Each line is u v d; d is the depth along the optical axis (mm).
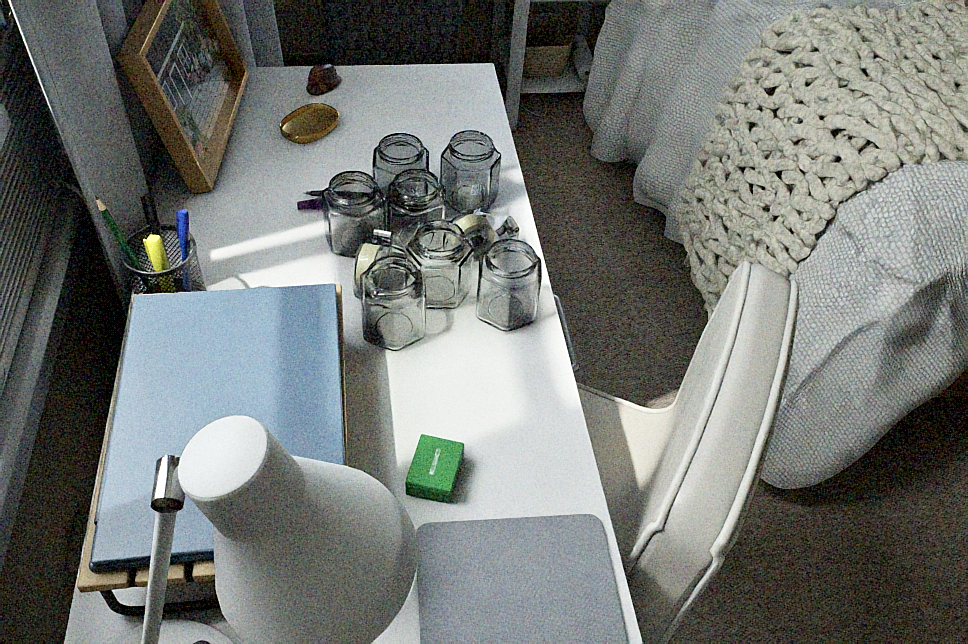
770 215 1636
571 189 2502
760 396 916
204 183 1182
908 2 1876
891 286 1451
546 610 820
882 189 1452
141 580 729
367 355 1022
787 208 1567
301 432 817
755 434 886
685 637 1623
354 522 525
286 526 492
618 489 1246
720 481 839
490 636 799
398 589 545
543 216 2413
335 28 2425
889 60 1580
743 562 1735
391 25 2423
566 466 935
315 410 835
